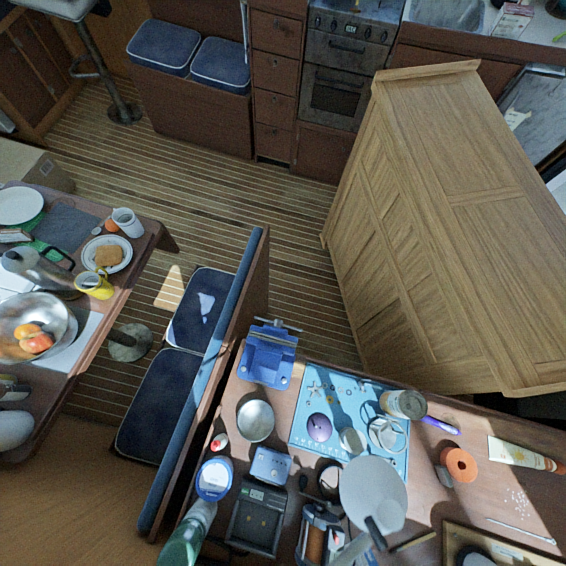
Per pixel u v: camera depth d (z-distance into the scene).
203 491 0.577
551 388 0.635
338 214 1.578
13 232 0.958
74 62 2.043
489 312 0.726
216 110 1.922
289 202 2.082
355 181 1.323
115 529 0.622
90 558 0.523
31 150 1.759
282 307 1.764
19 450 0.780
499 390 0.695
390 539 0.625
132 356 1.591
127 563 0.533
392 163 1.000
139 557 0.556
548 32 1.329
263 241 0.895
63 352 0.875
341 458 0.672
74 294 0.933
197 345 1.205
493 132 0.968
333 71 1.525
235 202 2.052
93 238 1.032
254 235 0.908
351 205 1.402
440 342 0.885
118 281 0.976
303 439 0.682
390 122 0.968
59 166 1.870
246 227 1.978
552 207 0.861
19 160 1.727
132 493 0.800
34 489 0.703
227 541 0.580
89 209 1.076
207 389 0.715
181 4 1.869
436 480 0.671
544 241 0.815
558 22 1.359
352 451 0.632
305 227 2.007
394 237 1.054
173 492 0.642
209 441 0.653
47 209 1.064
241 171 2.162
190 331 1.227
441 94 1.027
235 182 2.120
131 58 1.817
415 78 1.052
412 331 1.013
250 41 1.512
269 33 1.461
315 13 1.352
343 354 1.671
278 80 1.633
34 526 0.572
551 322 0.724
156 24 1.894
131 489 0.822
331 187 2.155
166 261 1.839
